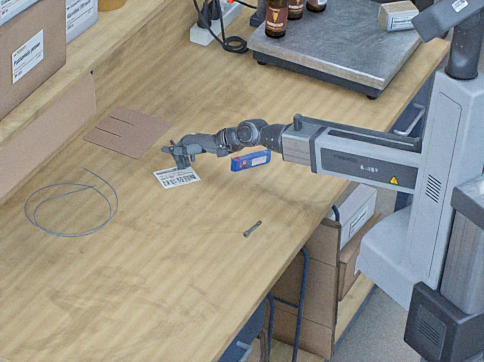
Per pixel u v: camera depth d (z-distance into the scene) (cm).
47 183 349.8
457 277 296.3
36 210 340.8
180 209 345.0
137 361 301.2
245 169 360.4
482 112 278.7
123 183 352.0
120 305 315.2
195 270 326.8
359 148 323.4
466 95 275.2
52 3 287.1
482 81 278.1
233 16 420.1
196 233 337.9
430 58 411.4
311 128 335.3
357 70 386.4
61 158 358.7
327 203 351.1
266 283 324.8
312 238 379.0
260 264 330.2
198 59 402.0
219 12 405.6
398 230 321.3
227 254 332.3
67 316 311.1
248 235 337.2
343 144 325.7
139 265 326.8
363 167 324.8
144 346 305.1
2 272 321.5
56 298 315.6
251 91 390.3
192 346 306.1
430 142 288.5
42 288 318.0
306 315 403.2
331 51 393.6
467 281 294.0
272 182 356.7
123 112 377.2
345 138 328.0
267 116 380.8
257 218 344.3
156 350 304.3
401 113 399.2
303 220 344.9
